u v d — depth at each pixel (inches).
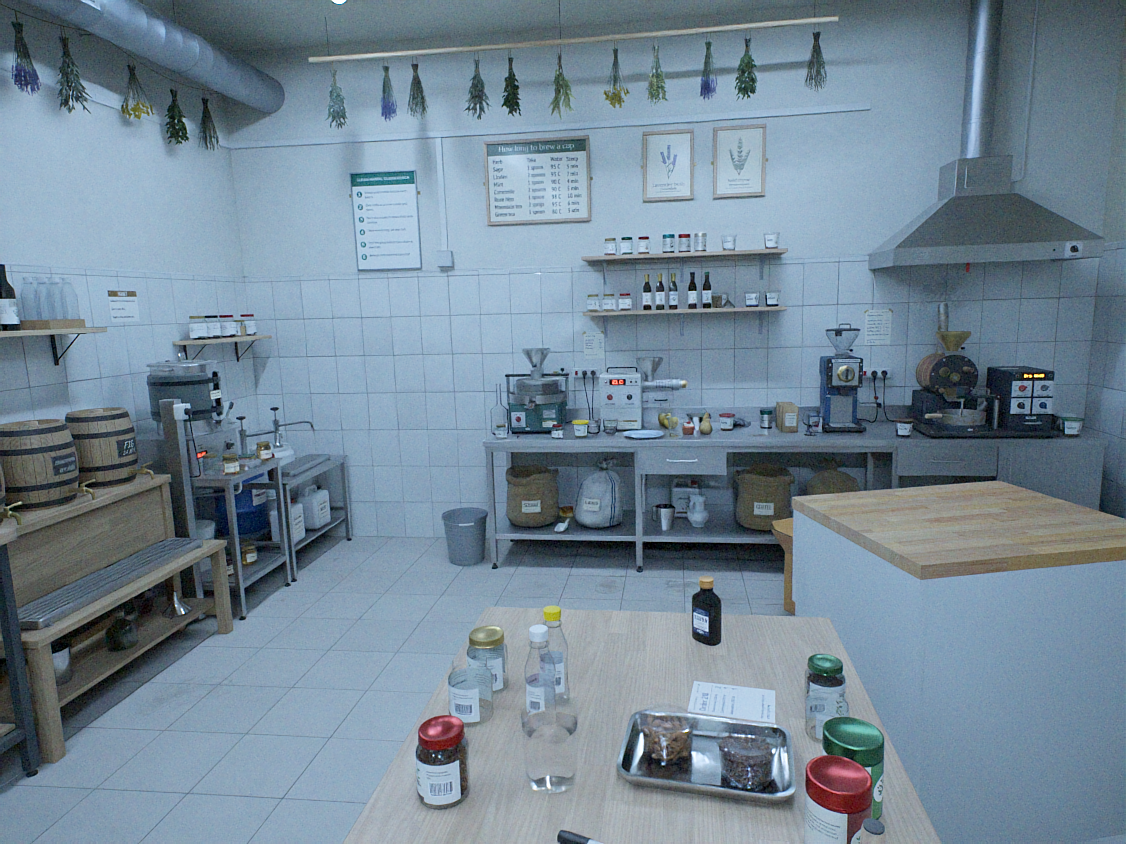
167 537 141.41
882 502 90.69
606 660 58.31
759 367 179.60
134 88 155.84
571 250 181.02
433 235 185.04
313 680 124.45
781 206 172.79
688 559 176.35
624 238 170.74
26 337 129.54
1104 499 164.28
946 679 72.14
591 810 41.34
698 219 175.77
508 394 178.30
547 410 171.77
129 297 153.22
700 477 186.10
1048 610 73.10
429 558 182.32
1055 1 158.88
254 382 197.86
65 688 111.65
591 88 174.16
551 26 172.25
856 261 172.70
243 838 88.25
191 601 142.98
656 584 161.47
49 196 134.61
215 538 171.65
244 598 149.70
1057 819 77.34
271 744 106.72
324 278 190.76
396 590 162.44
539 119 176.92
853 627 81.85
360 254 188.10
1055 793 76.77
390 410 194.35
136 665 132.15
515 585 163.18
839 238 172.25
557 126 176.09
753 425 176.66
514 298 184.92
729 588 158.16
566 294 183.00
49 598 112.79
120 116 151.81
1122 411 157.63
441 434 193.56
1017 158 164.64
